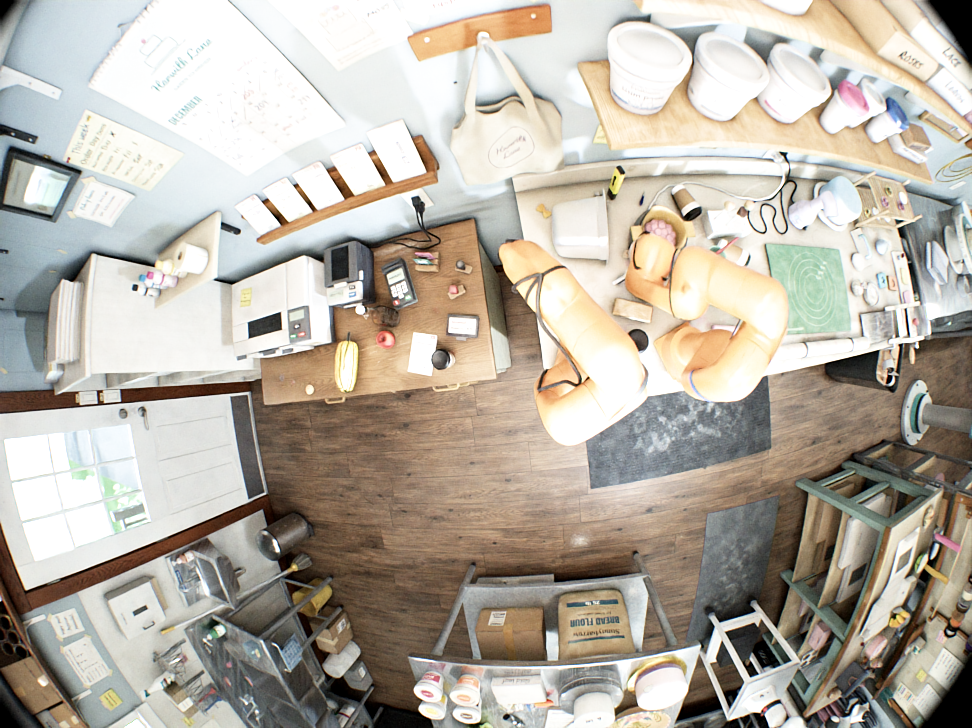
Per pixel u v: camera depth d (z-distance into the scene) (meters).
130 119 0.300
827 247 0.695
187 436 1.668
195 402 1.775
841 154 0.316
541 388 0.578
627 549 1.670
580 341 0.423
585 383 0.482
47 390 0.745
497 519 1.851
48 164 0.223
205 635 1.242
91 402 1.010
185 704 0.735
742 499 1.504
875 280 0.626
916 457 1.007
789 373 1.441
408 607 1.991
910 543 0.461
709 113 0.384
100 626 0.627
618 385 0.406
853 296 0.667
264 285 1.114
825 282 0.698
